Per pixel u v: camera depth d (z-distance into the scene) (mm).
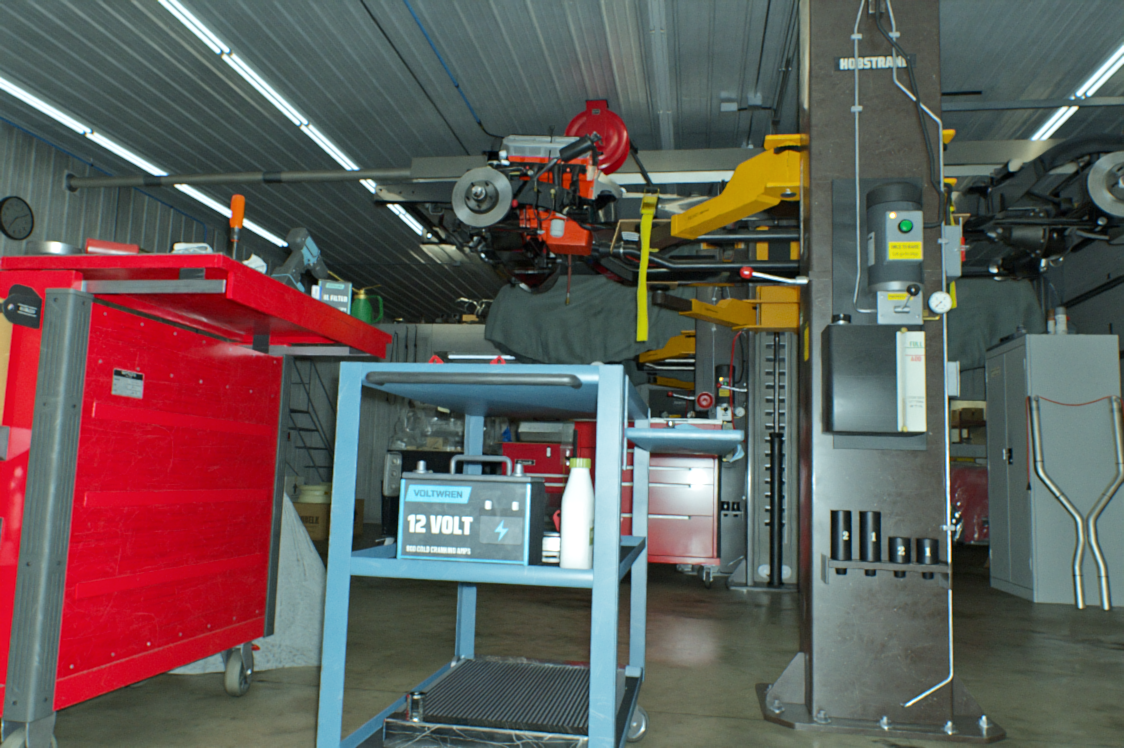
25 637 1762
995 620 4796
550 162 4442
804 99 2978
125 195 8936
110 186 8062
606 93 6551
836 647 2630
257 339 2832
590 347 7966
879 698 2593
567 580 1538
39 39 5993
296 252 2467
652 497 5889
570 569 1540
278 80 6513
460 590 2514
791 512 6171
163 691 2723
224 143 7769
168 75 6488
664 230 3873
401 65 6203
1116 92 6251
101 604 1956
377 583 5513
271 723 2422
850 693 2608
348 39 5858
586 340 8005
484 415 2525
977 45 5656
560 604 4868
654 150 7608
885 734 2487
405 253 11552
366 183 8580
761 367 6328
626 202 4072
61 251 1915
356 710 2582
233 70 6366
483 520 1626
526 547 1608
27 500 1799
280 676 2971
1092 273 9504
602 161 6571
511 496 1624
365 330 2582
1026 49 5654
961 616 4907
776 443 6094
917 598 2609
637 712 2353
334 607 1598
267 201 9451
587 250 4786
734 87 6381
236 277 1858
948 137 3070
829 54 2853
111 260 1841
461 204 4147
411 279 13095
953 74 6067
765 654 3633
